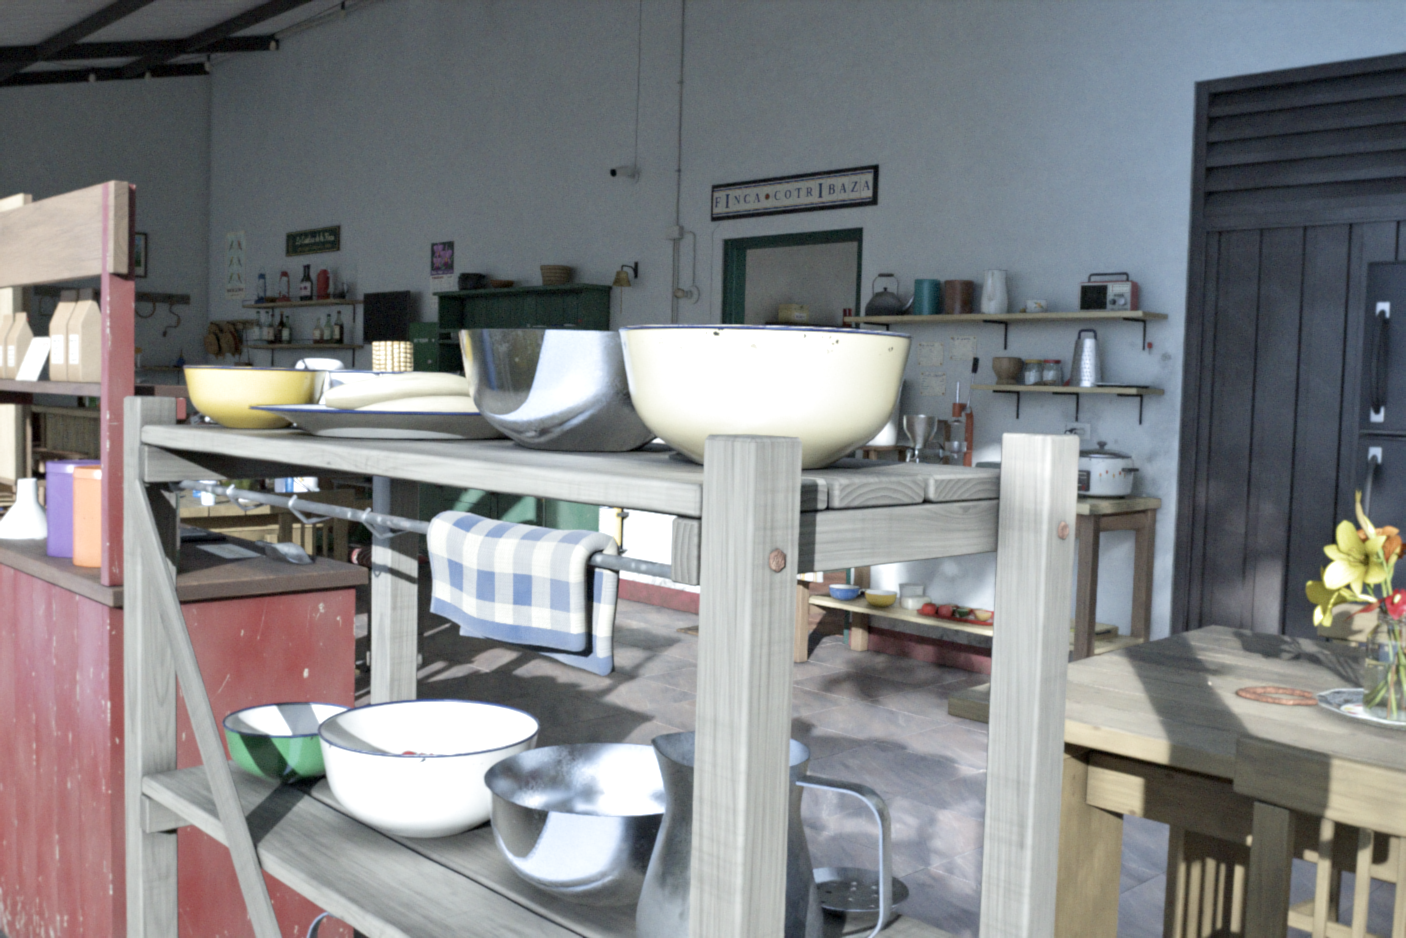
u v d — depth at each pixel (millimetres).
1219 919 2838
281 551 2780
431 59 9385
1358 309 4926
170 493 1466
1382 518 4064
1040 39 5822
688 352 909
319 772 1440
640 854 1081
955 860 3648
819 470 970
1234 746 1980
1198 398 5365
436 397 1297
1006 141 5964
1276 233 5127
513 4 8659
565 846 1078
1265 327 5186
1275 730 2083
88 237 2390
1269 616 5183
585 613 929
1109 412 5627
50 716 2609
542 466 921
